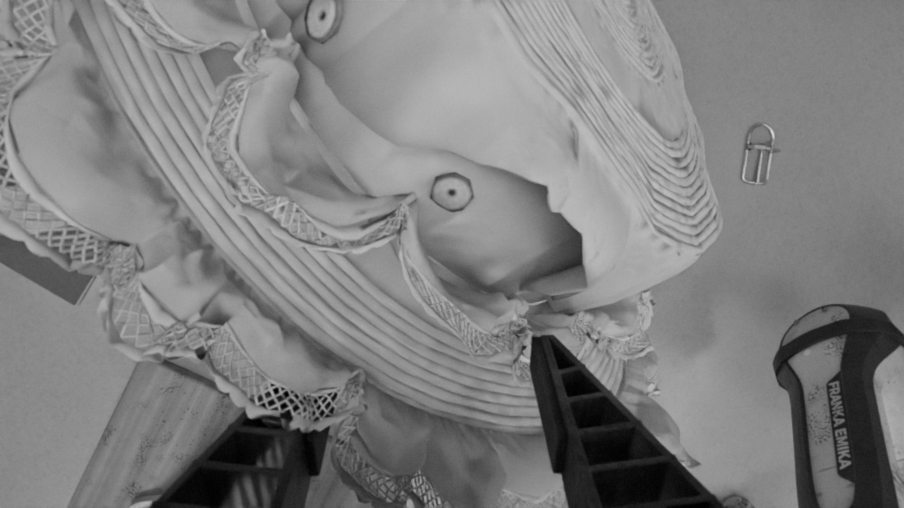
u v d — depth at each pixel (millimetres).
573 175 104
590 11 137
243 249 108
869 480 361
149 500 594
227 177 94
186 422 600
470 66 97
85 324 594
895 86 681
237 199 91
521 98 99
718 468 703
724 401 695
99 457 592
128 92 100
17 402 593
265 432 104
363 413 115
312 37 108
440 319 105
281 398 113
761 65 657
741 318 686
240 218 109
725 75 653
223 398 602
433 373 138
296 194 99
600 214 108
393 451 116
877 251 701
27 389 593
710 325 682
